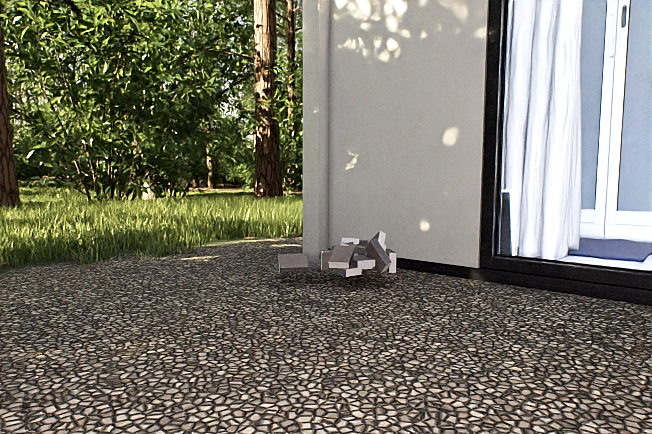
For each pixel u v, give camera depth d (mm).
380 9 1960
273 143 9032
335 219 2189
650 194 2395
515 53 1954
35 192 15263
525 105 1956
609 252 2087
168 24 7833
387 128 1976
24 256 2101
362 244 1979
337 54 2119
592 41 2515
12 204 5322
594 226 2552
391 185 1982
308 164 2183
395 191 1971
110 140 7558
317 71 2111
